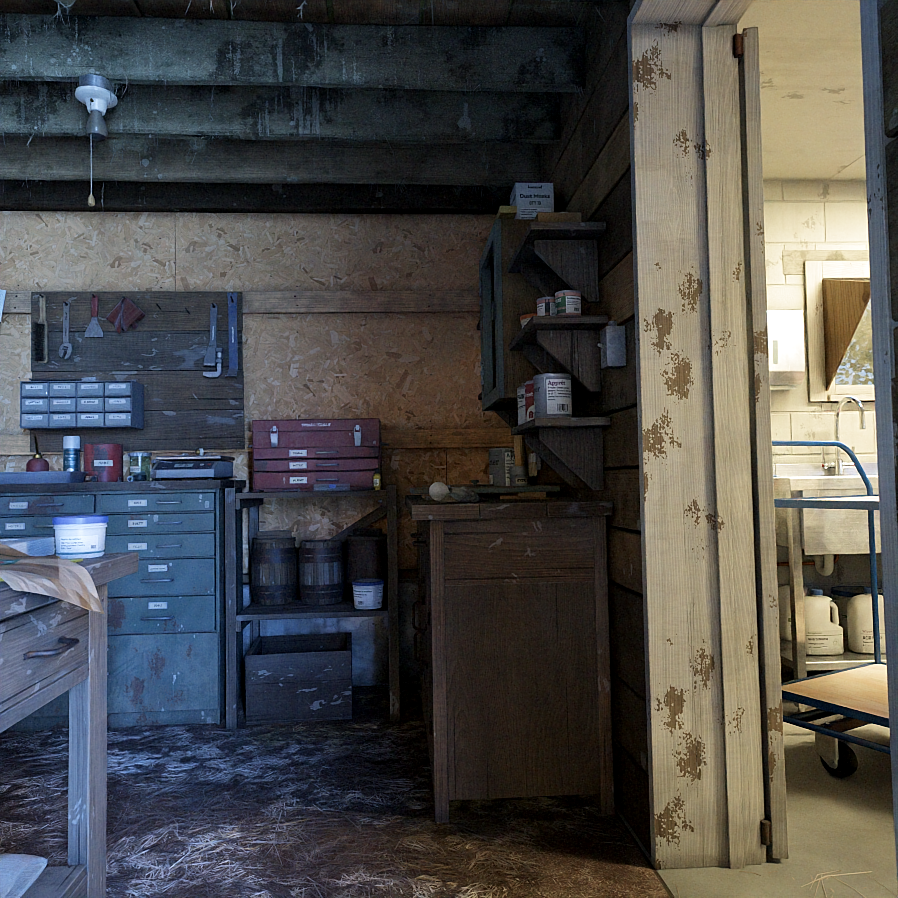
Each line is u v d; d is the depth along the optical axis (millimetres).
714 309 1801
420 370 3461
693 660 1774
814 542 2843
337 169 2961
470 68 2263
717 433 1788
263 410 3406
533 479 3234
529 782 2016
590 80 2227
